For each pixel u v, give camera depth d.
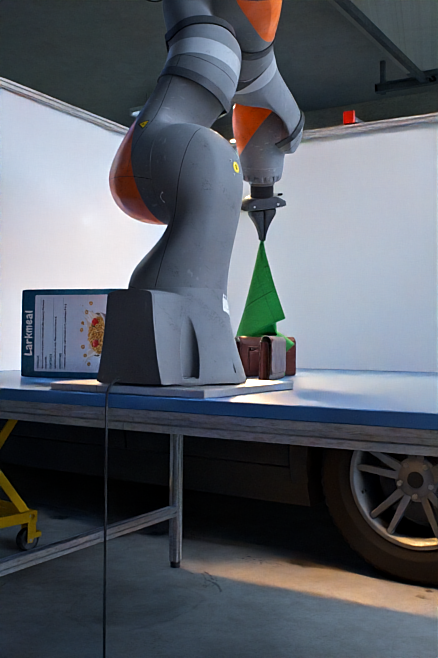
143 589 2.365
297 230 2.431
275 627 2.059
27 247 2.039
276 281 2.465
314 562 2.679
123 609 2.183
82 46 5.086
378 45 4.564
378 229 2.292
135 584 2.412
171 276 1.211
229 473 2.843
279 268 2.461
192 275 1.215
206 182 1.204
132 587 2.382
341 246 2.352
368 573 2.553
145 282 1.226
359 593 2.346
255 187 1.788
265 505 3.614
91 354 1.598
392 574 2.463
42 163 2.087
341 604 2.246
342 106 6.317
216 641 1.957
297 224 2.431
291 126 1.675
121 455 3.124
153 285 1.218
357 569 2.598
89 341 1.600
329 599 2.290
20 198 2.015
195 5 1.357
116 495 3.803
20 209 2.016
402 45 4.556
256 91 1.574
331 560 2.705
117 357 1.188
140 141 1.254
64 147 2.164
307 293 2.408
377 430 0.951
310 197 2.409
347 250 2.342
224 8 1.391
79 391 1.214
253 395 1.173
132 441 3.075
